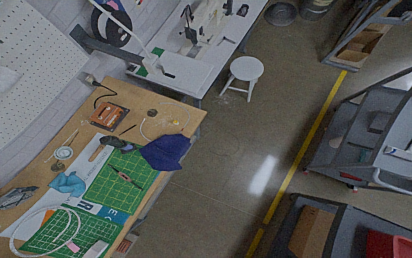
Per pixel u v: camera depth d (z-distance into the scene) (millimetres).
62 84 1118
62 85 1121
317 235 1587
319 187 2098
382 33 2294
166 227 1995
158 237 1973
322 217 1618
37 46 935
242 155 2172
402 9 1881
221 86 2367
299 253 1593
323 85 2379
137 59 1082
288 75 2407
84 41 1104
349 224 1257
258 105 2313
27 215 1182
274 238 1805
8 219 1182
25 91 981
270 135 2228
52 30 955
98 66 1310
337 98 2341
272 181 2109
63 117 1286
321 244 1574
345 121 2107
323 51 2488
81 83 1263
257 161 2158
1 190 1216
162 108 1344
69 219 1165
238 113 2288
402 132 1316
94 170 1242
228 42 1632
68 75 1120
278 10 2531
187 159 2157
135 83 1804
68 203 1196
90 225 1165
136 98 1360
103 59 1315
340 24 2571
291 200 1997
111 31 1054
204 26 1423
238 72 1892
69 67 1100
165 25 1665
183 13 1684
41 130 1199
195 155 2168
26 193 1142
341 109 2138
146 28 1528
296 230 1771
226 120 2267
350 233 1246
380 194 2090
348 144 1671
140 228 1991
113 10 1099
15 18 861
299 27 2567
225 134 2227
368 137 1697
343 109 2138
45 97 1075
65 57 1053
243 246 1960
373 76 2408
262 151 2184
